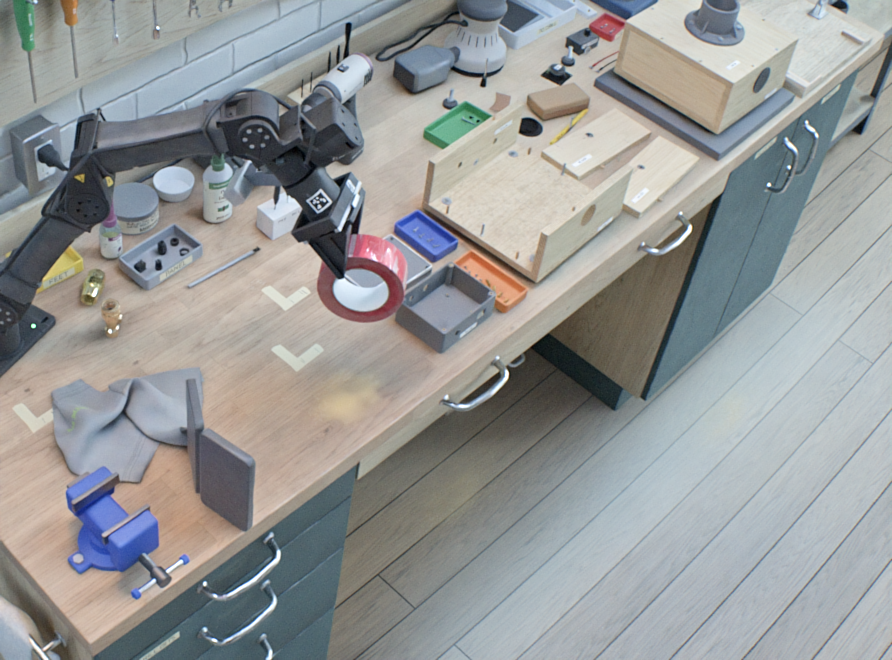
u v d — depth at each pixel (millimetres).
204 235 2092
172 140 1577
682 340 2751
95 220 1661
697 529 2695
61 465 1765
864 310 3153
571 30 2509
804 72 2376
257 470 1751
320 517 1885
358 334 1928
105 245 2032
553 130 2275
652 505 2746
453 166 2076
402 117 2307
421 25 2510
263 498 1717
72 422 1802
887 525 2671
